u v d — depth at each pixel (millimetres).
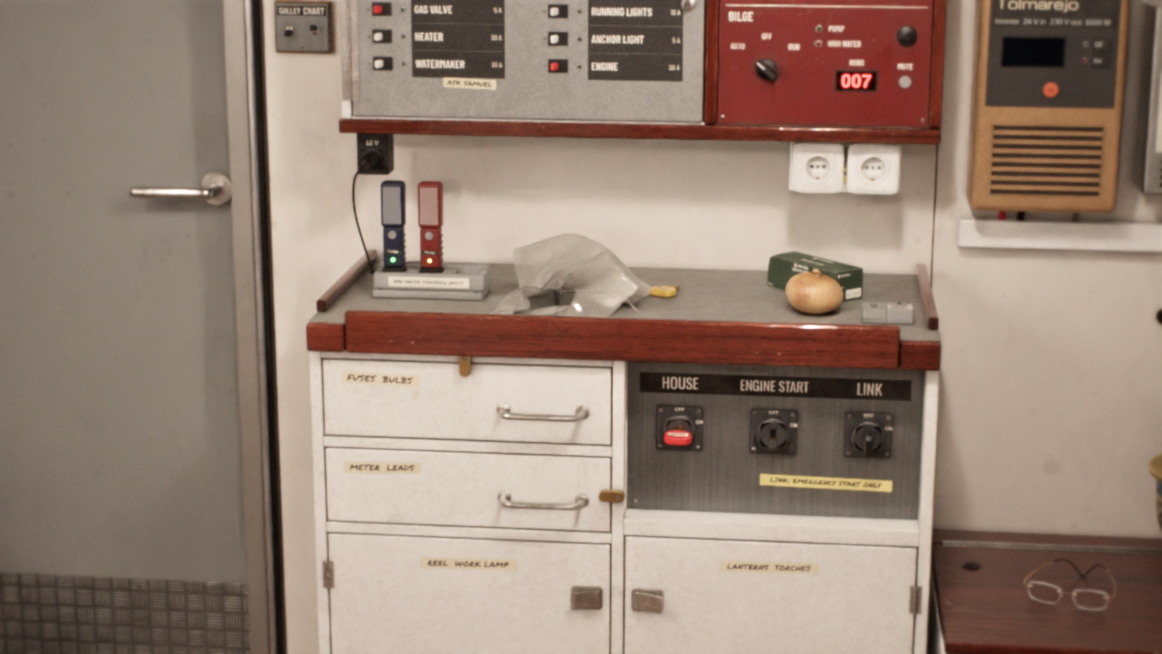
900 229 3336
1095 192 3176
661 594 3078
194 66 3510
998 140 3171
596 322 2967
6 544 3776
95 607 3785
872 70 3104
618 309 3107
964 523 3448
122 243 3604
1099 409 3373
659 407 3052
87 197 3590
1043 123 3159
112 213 3593
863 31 3092
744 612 3072
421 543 3104
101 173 3577
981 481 3426
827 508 3068
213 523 3718
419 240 3433
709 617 3081
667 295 3182
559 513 3066
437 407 3047
